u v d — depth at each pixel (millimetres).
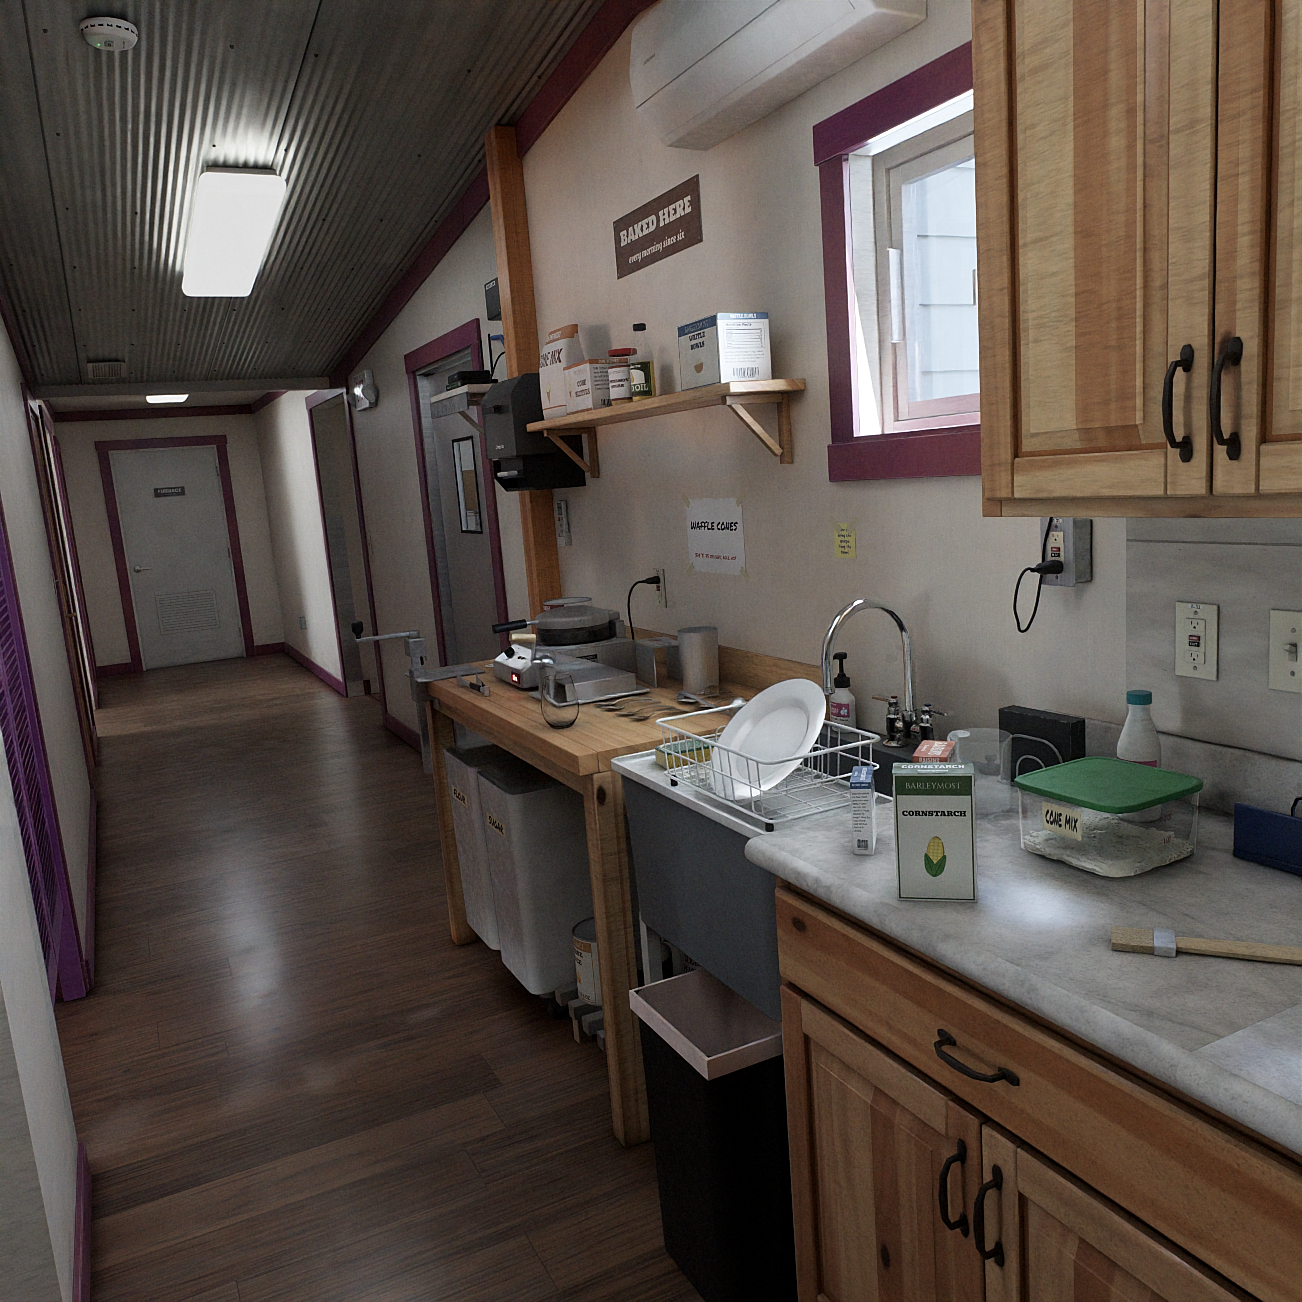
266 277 4855
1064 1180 1177
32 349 5506
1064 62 1313
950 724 2156
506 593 4471
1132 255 1268
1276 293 1134
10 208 3791
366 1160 2443
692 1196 1917
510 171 3650
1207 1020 1053
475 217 4152
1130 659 1738
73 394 6301
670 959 2596
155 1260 2171
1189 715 1656
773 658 2672
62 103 3127
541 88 3402
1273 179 1120
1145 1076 1079
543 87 3387
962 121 1978
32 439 5241
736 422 2701
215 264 4341
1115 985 1134
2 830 2032
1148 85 1223
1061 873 1438
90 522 9820
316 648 9042
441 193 4161
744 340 2388
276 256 4601
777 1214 1881
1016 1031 1206
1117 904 1329
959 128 1987
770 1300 1902
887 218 2198
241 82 3142
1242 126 1129
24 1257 1792
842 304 2238
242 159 3630
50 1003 2343
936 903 1373
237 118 3350
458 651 5409
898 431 2257
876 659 2337
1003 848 1542
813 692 1877
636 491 3257
